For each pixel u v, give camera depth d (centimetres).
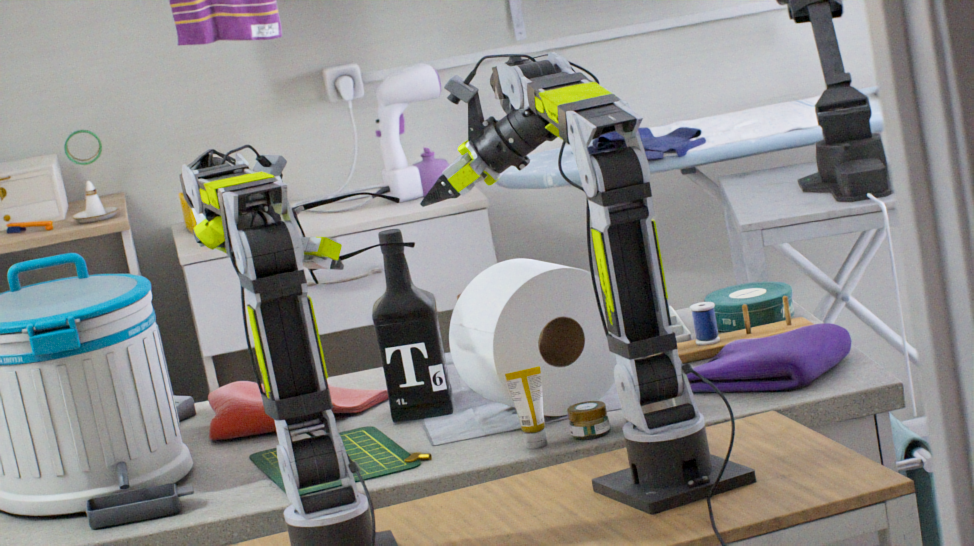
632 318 305.1
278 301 291.9
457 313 346.5
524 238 564.8
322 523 289.1
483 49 554.8
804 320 367.6
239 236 286.8
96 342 331.8
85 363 331.5
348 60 550.8
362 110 553.5
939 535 356.0
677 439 300.1
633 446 302.2
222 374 559.5
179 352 558.3
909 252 155.8
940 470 159.1
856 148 485.0
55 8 539.0
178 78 546.1
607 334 305.4
